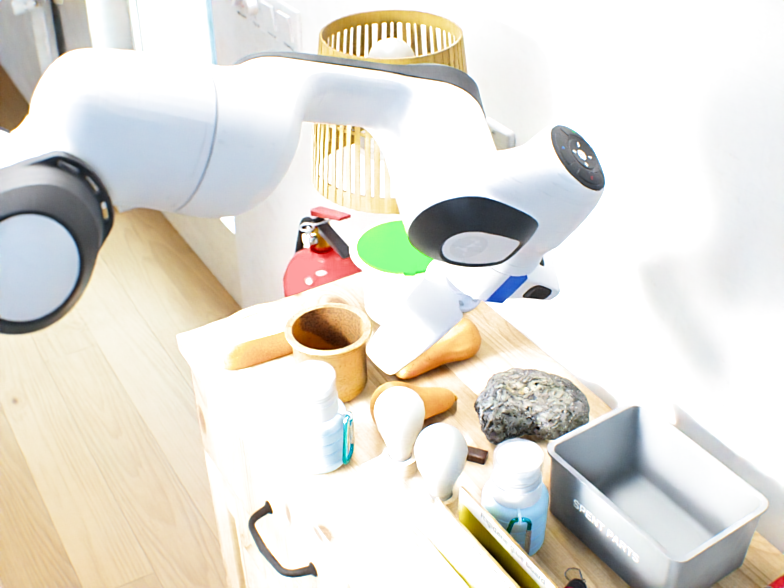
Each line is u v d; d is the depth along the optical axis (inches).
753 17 38.39
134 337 118.45
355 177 49.36
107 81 26.64
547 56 50.38
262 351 57.44
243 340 57.08
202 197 28.89
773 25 37.66
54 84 26.67
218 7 86.60
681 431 50.01
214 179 28.56
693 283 46.16
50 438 104.33
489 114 56.38
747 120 40.36
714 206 43.52
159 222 139.71
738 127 40.91
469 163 34.36
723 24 39.85
